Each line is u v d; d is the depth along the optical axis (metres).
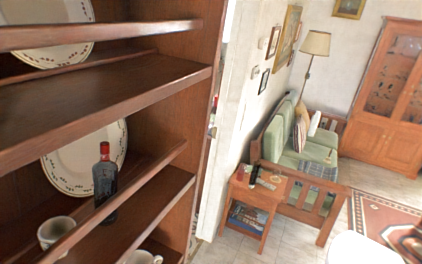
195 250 2.296
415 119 3.867
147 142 0.690
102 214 0.408
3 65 0.386
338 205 2.287
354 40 3.883
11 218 0.471
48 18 0.397
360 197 3.244
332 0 3.833
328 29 3.970
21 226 0.463
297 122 3.061
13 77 0.326
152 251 0.768
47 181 0.518
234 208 2.523
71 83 0.356
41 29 0.240
